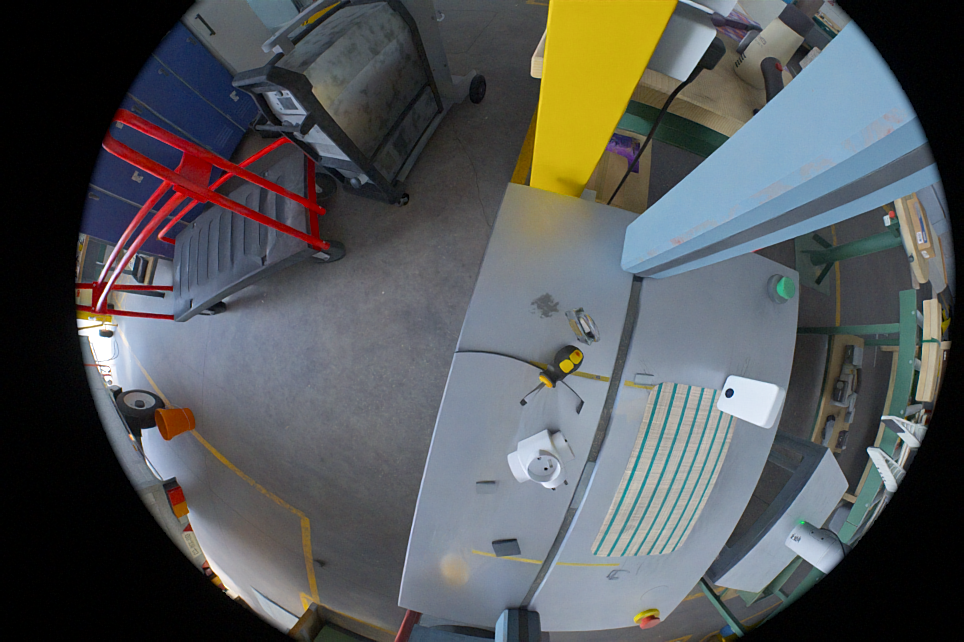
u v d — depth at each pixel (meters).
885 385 1.004
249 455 0.960
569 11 0.137
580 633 0.741
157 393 0.966
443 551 0.270
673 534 0.271
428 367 1.085
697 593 0.781
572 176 0.383
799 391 1.048
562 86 0.220
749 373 0.320
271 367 1.065
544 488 0.294
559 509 0.288
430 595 0.247
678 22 0.129
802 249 1.191
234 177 1.274
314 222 0.922
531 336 0.330
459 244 1.182
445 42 1.464
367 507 0.949
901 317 0.420
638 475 0.294
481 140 1.285
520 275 0.344
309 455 0.989
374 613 0.750
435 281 1.151
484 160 1.261
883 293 1.159
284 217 0.868
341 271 1.156
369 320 1.117
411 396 1.061
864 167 0.054
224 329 1.091
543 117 0.272
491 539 0.277
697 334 0.331
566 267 0.346
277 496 0.920
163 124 0.574
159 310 1.093
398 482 0.984
